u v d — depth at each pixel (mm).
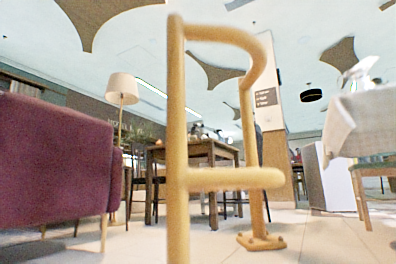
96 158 1100
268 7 3104
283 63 4553
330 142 967
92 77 4913
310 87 5724
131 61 4326
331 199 2444
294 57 4347
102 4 2870
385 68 4864
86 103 5599
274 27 3502
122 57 4186
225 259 985
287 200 2871
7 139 784
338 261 917
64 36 3579
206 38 908
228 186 737
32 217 819
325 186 2485
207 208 3259
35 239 1462
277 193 2951
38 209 838
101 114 5968
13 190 780
